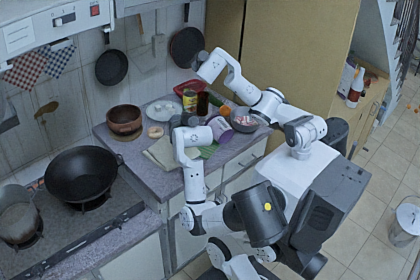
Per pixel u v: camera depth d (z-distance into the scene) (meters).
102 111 1.568
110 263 1.249
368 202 2.368
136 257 1.379
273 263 1.937
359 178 0.816
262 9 1.416
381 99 2.421
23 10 0.661
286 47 1.423
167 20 1.549
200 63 1.103
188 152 1.432
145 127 1.590
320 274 1.871
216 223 0.853
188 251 1.762
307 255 1.012
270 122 1.124
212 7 1.645
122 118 1.577
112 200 1.283
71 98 1.386
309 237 0.856
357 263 1.927
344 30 1.159
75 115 1.454
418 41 4.472
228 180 1.617
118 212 1.238
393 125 3.285
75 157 1.328
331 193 0.771
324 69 1.324
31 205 1.039
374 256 1.964
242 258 1.456
